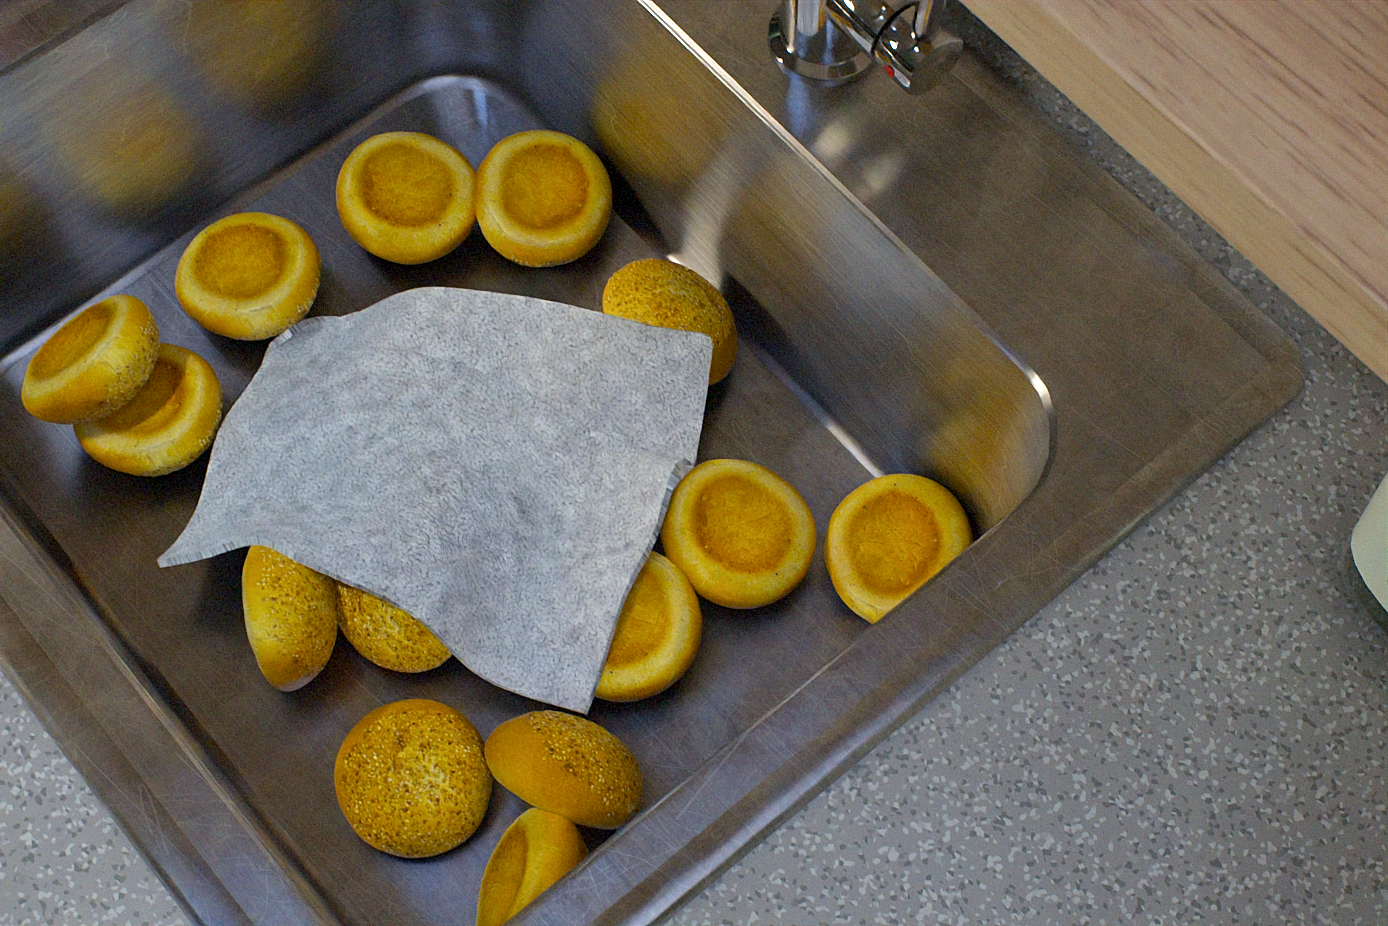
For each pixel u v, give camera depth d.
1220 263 0.992
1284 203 0.378
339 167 1.218
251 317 1.134
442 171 1.174
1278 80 0.390
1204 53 0.392
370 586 1.032
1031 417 0.980
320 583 1.047
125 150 1.123
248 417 1.115
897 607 0.919
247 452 1.104
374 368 1.113
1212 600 0.920
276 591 1.027
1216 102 0.388
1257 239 0.388
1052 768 0.888
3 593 0.919
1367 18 0.396
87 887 0.867
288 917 0.860
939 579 0.922
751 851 0.874
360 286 1.185
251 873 0.867
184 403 1.108
